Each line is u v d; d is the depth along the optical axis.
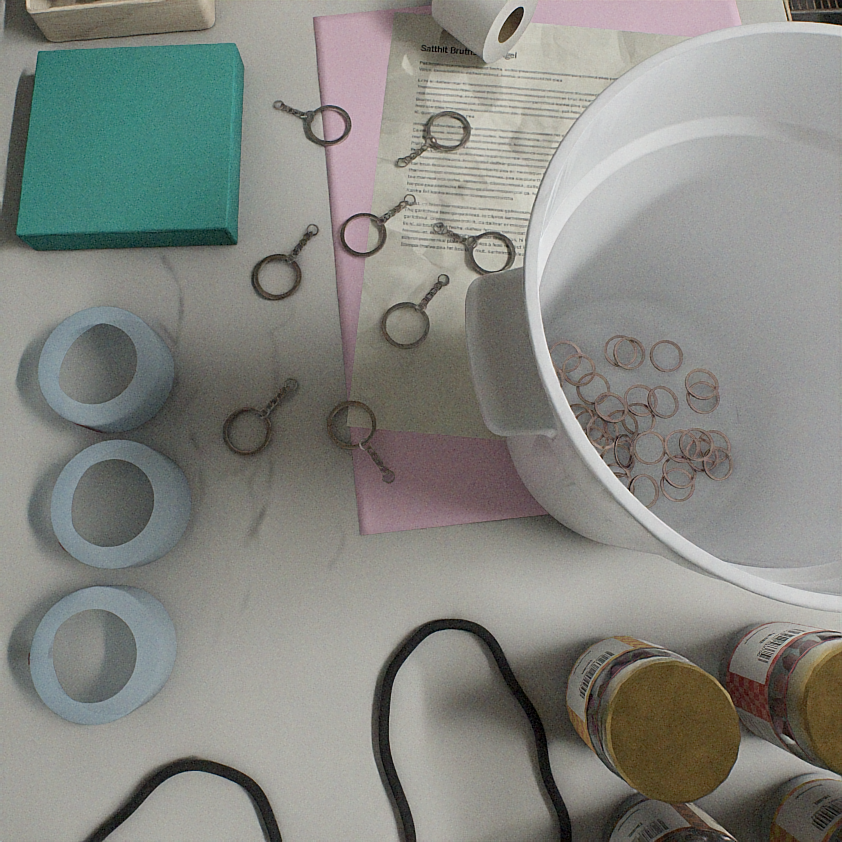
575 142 0.206
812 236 0.296
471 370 0.217
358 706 0.379
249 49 0.462
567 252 0.299
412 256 0.431
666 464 0.393
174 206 0.413
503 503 0.401
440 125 0.449
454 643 0.386
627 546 0.310
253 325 0.423
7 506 0.402
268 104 0.453
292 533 0.398
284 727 0.377
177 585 0.392
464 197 0.439
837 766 0.292
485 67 0.458
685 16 0.466
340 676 0.382
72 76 0.431
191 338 0.422
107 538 0.398
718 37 0.213
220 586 0.392
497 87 0.455
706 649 0.384
